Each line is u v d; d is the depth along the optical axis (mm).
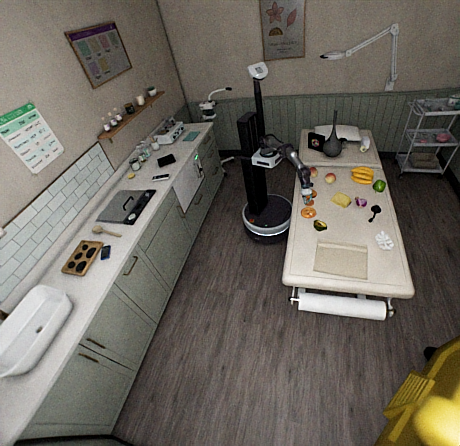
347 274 1305
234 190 3150
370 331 1704
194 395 1627
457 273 1861
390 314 1311
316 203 1735
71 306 1290
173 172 2103
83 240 1666
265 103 2994
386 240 1332
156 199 1877
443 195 2459
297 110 2948
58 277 1497
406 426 1040
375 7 2046
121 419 1587
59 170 1623
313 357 1666
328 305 1389
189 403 1595
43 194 1517
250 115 1818
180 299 2204
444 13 1985
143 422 1555
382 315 1293
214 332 1937
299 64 2555
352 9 2092
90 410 1293
